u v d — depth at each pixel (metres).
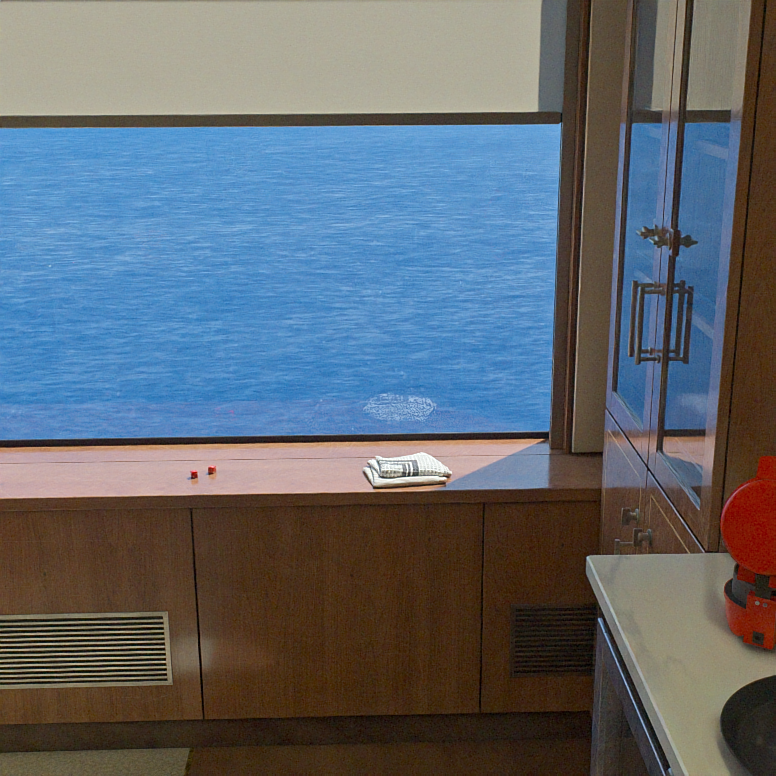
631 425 2.346
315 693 2.822
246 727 2.878
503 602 2.765
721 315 1.755
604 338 2.795
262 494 2.652
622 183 2.397
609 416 2.552
